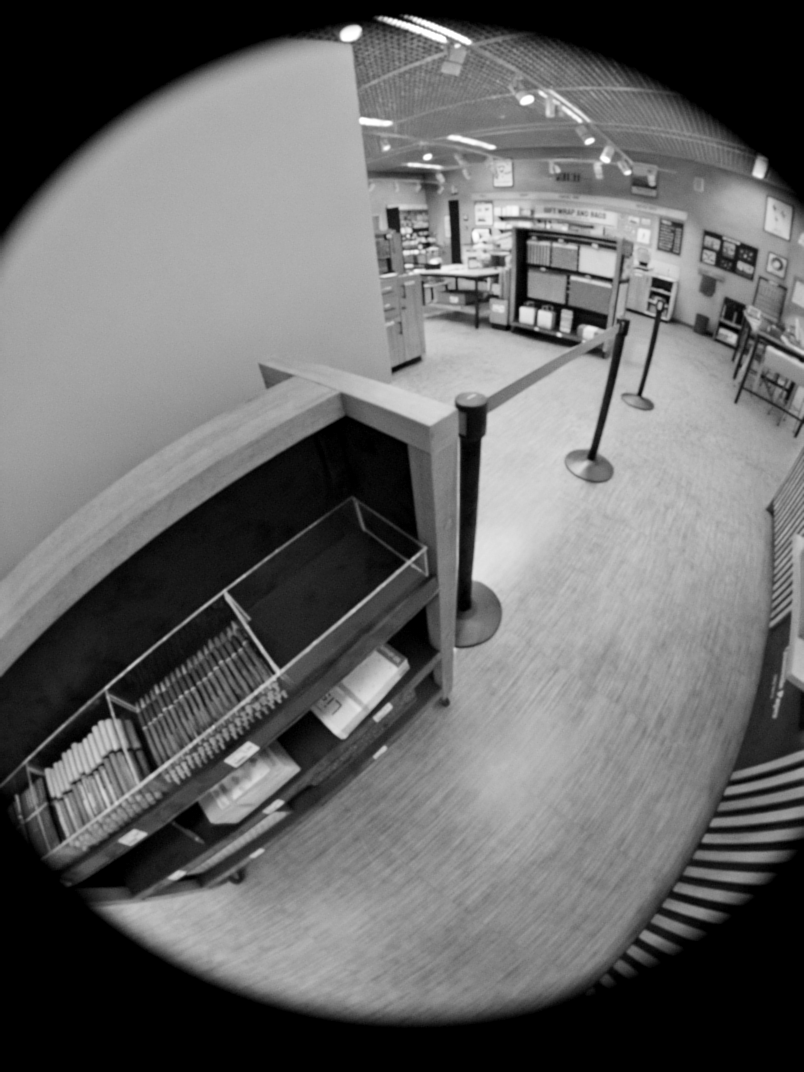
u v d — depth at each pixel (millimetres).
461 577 1184
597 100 1734
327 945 529
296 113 337
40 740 261
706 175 2556
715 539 1506
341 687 641
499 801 889
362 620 478
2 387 270
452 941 544
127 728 339
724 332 4162
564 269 3120
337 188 512
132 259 347
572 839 751
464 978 428
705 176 2586
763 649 1032
